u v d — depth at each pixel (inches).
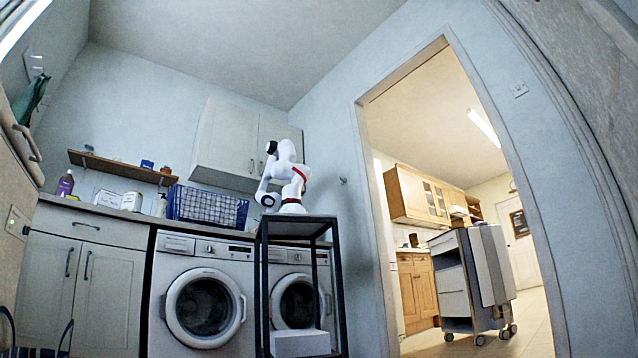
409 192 142.87
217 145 81.24
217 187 89.14
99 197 46.52
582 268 29.30
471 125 141.84
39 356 19.27
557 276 32.24
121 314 40.08
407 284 96.67
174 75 94.61
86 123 67.13
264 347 37.94
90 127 67.66
